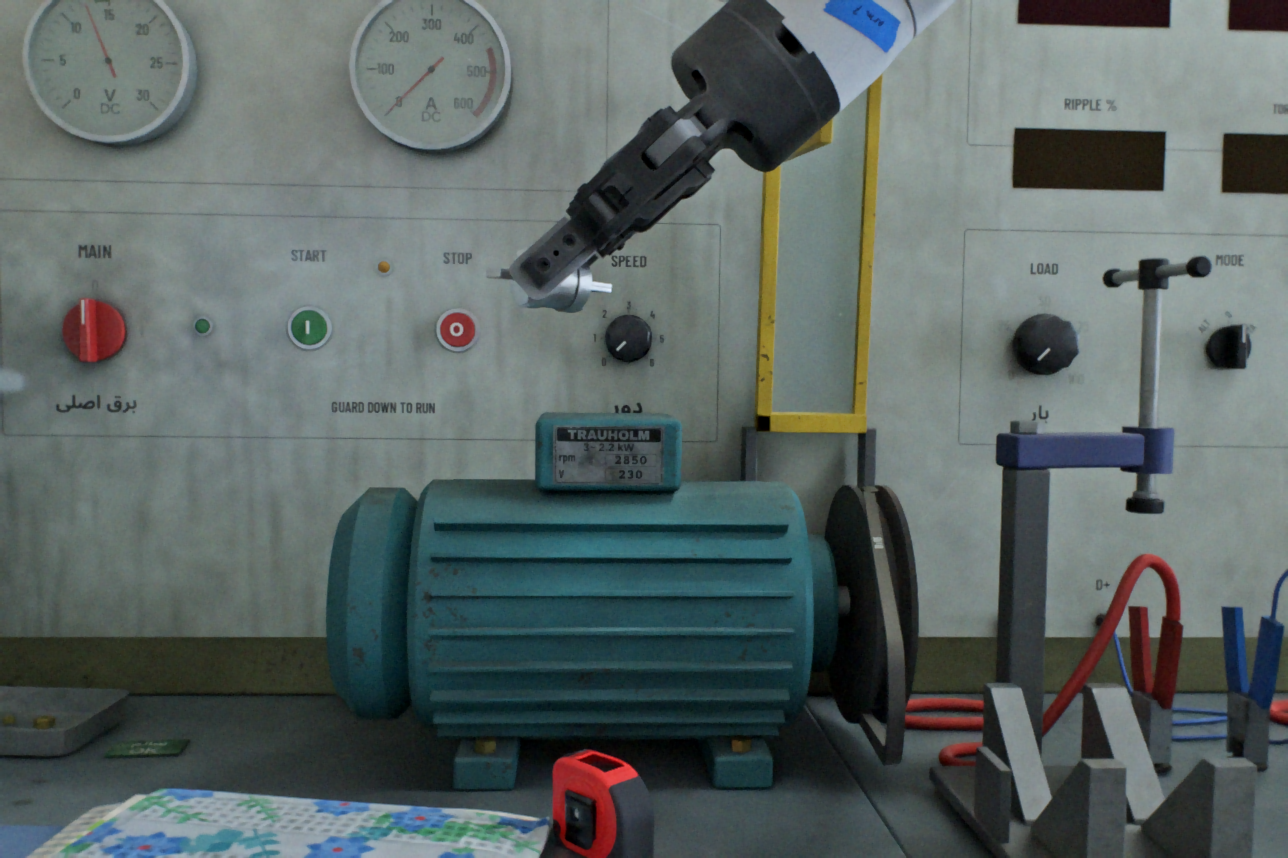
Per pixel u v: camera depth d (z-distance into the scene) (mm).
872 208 903
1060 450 730
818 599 785
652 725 785
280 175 923
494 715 760
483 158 931
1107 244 962
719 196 943
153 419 928
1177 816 618
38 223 915
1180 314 969
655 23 932
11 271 916
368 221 929
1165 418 973
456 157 930
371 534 756
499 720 757
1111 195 960
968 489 967
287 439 935
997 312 960
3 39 906
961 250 956
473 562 742
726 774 750
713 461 955
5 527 927
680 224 942
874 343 956
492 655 736
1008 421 966
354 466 939
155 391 927
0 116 909
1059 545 974
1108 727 705
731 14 528
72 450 926
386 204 929
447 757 806
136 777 760
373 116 900
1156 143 959
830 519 888
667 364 948
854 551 811
